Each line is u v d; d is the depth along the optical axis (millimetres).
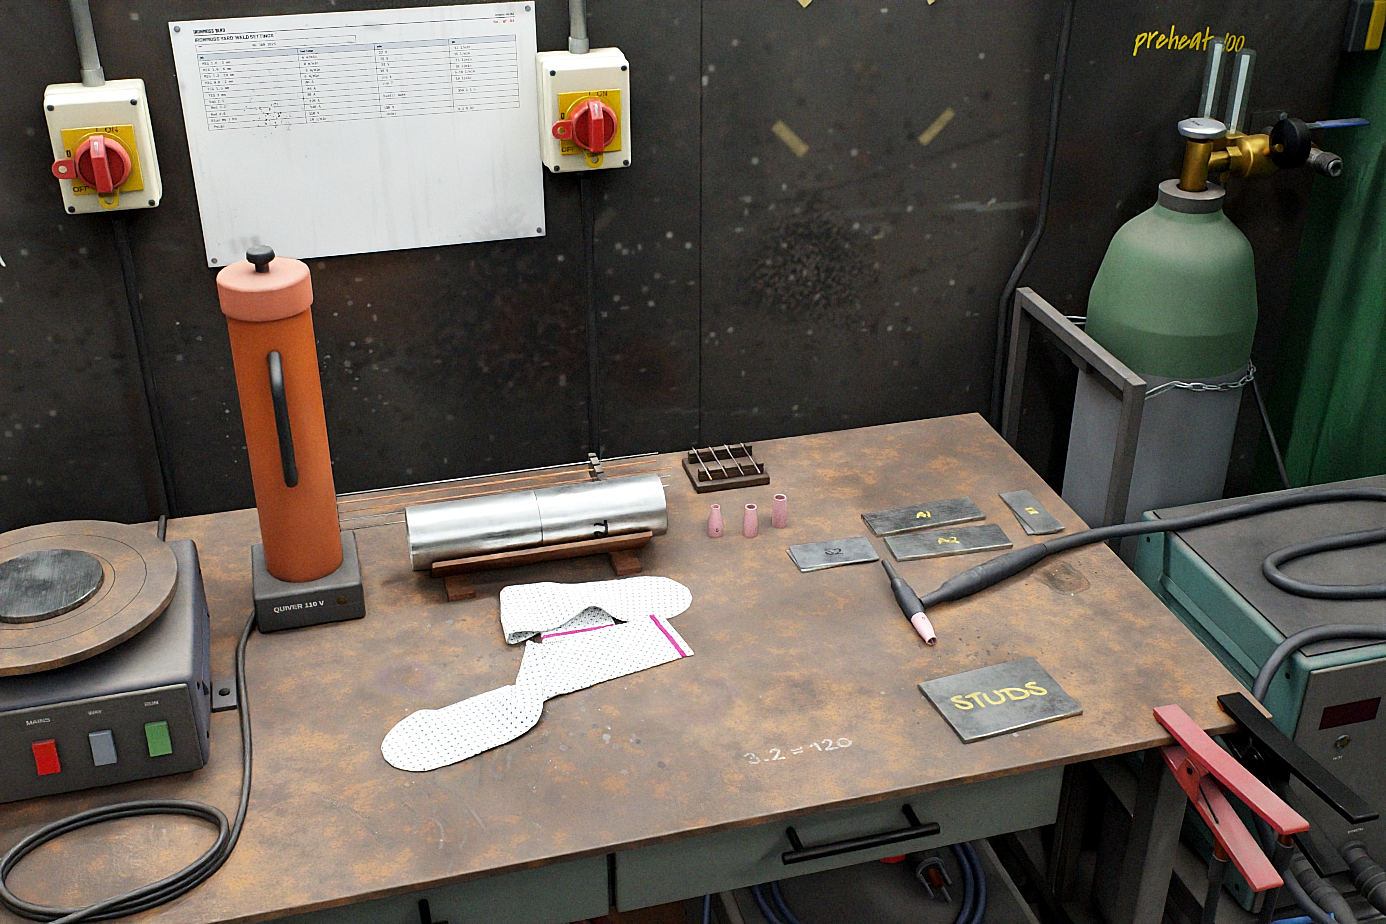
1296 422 2459
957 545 1850
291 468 1574
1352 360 2292
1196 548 1869
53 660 1384
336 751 1519
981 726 1546
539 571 1808
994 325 2210
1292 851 1515
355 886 1357
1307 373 2415
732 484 1976
